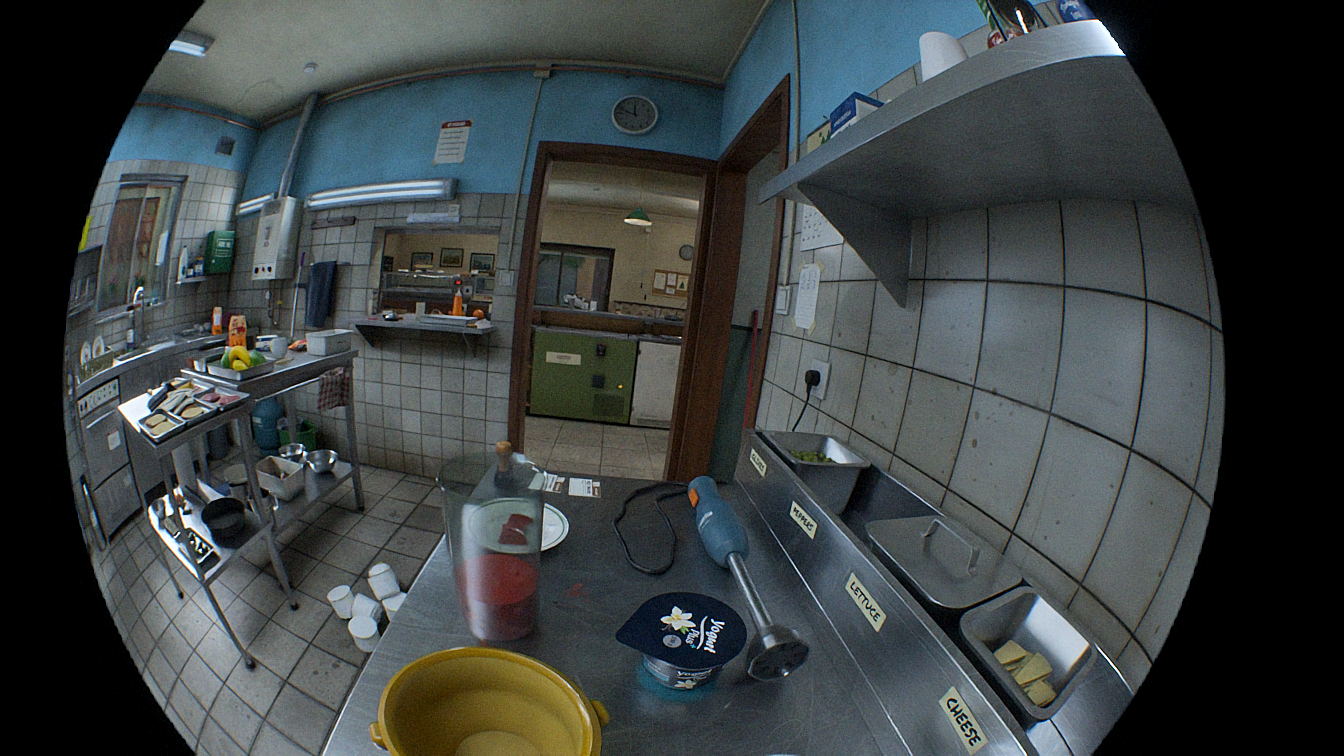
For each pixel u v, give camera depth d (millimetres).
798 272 1071
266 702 463
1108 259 172
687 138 2122
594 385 3976
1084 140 108
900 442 595
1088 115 74
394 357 2265
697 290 2299
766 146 1653
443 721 194
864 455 659
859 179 474
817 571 420
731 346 2388
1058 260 264
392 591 1198
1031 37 61
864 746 211
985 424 405
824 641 363
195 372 842
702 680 295
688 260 7603
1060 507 245
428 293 4112
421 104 1935
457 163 2057
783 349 1145
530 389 4042
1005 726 87
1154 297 96
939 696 173
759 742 241
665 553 550
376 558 1517
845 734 233
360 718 183
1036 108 132
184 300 1410
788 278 1134
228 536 729
